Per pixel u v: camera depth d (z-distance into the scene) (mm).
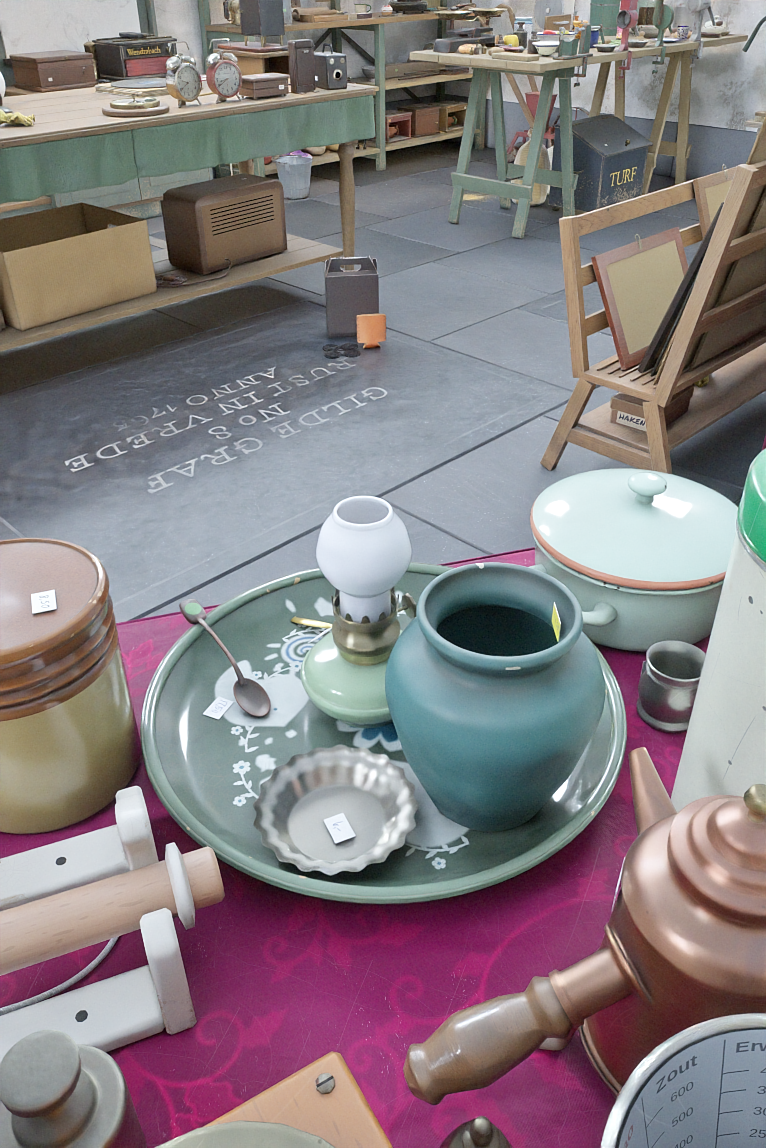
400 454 2554
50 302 2876
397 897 452
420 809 525
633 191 4814
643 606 624
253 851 493
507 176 4730
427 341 3281
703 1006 329
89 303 2977
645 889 342
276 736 574
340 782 538
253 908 486
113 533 2224
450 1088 353
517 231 4368
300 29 4898
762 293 2228
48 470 2493
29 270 2787
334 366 3087
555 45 3947
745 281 2170
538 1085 410
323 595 685
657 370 2236
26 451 2588
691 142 5312
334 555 513
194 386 2958
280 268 3384
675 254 2396
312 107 3064
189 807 511
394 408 2806
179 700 591
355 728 580
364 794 532
